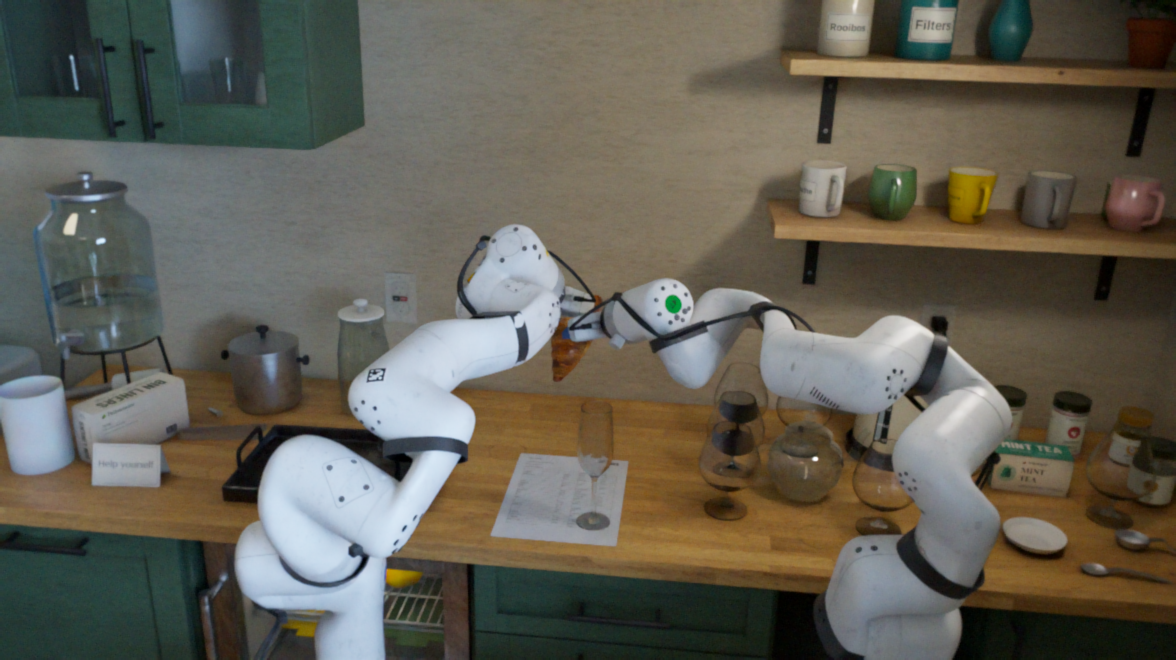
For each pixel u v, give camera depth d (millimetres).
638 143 1965
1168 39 1632
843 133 1914
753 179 1965
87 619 1778
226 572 1753
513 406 2099
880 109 1890
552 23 1902
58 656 1817
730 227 2004
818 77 1882
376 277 2130
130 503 1693
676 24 1877
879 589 1150
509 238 1322
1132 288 1957
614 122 1956
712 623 1631
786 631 2332
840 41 1709
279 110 1715
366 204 2074
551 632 1664
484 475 1814
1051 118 1861
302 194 2082
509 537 1620
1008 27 1700
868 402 1101
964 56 1804
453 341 1175
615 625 1644
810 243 1991
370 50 1959
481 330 1200
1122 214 1765
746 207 1986
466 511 1694
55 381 1817
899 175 1779
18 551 1741
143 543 1695
